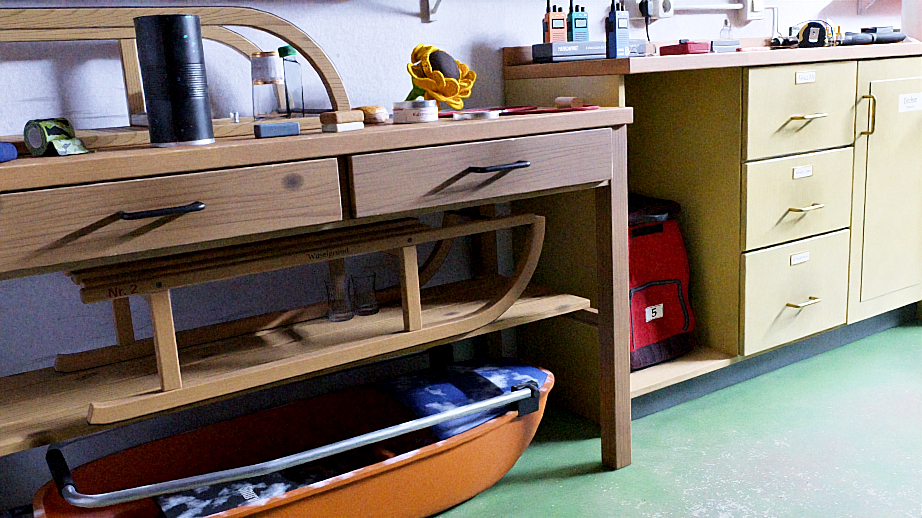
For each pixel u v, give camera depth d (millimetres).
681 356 2275
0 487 1722
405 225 1779
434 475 1675
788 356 2458
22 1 1613
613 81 1892
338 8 1959
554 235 2165
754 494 1745
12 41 1563
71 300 1741
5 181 1132
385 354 1646
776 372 2413
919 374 2335
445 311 1892
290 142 1340
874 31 2544
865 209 2431
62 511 1609
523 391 1761
